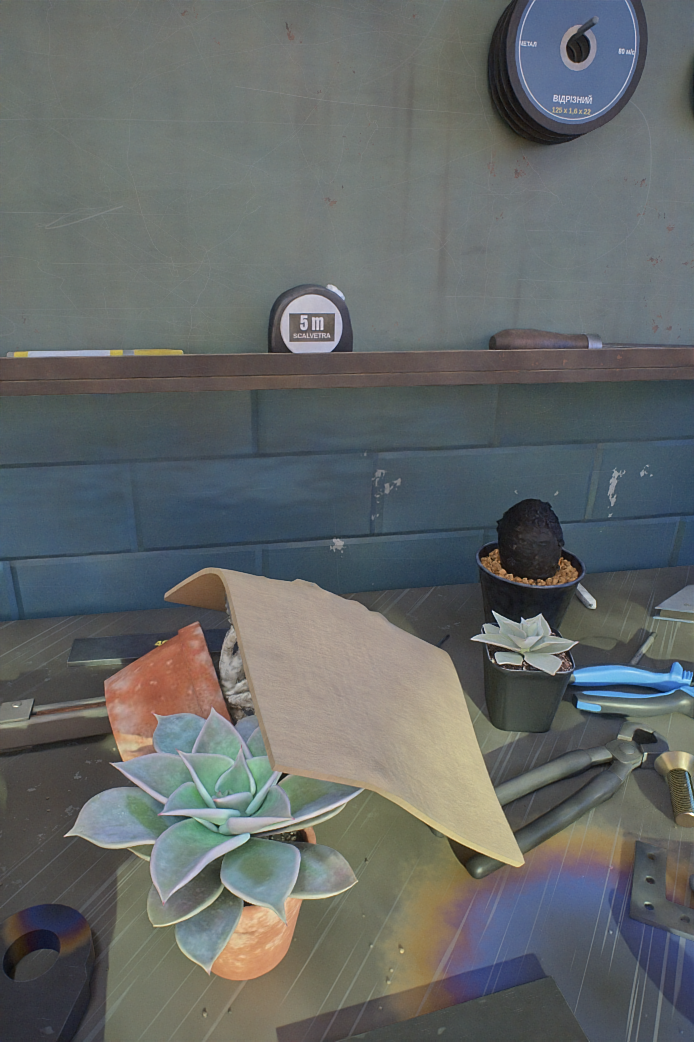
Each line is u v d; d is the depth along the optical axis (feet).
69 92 1.823
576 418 2.598
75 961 1.231
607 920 1.384
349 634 1.608
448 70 1.980
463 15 1.935
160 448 2.329
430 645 1.869
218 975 1.267
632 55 1.916
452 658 2.199
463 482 2.606
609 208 2.222
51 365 1.787
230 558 2.539
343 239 2.098
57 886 1.427
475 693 2.039
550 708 1.838
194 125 1.908
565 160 2.138
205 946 1.026
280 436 2.396
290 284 2.118
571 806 1.592
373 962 1.296
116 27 1.790
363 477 2.514
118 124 1.872
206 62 1.858
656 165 2.199
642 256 2.305
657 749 1.760
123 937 1.329
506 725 1.877
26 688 2.015
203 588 1.791
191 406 2.297
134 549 2.457
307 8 1.856
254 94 1.908
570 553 2.296
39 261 1.959
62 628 2.308
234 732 1.270
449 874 1.474
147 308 2.063
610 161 2.166
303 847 1.173
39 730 1.754
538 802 1.662
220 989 1.244
